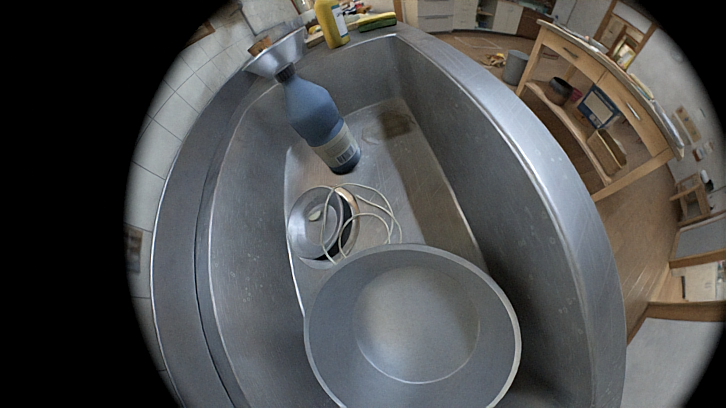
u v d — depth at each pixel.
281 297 0.223
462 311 0.262
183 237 0.078
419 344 0.249
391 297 0.268
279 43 0.125
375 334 0.253
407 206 0.309
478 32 1.892
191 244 0.095
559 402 0.101
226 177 0.148
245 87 0.204
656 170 1.173
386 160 0.333
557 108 0.951
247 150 0.201
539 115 1.209
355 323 0.257
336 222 0.293
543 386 0.142
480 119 0.141
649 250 0.880
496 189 0.171
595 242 0.102
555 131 1.164
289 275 0.267
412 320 0.259
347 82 0.285
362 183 0.322
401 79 0.317
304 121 0.171
